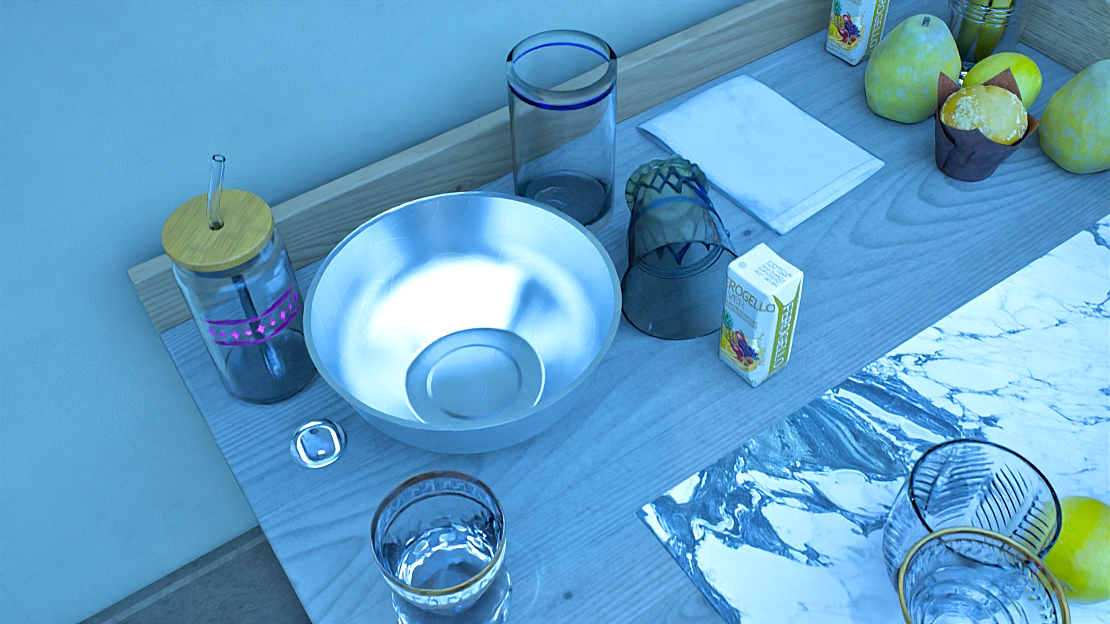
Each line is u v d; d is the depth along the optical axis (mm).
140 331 819
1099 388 719
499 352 758
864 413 711
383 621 622
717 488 675
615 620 617
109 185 719
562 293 749
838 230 835
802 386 730
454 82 841
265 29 711
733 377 738
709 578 632
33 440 827
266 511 676
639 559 644
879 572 631
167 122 714
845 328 765
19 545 894
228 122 742
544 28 860
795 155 891
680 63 931
